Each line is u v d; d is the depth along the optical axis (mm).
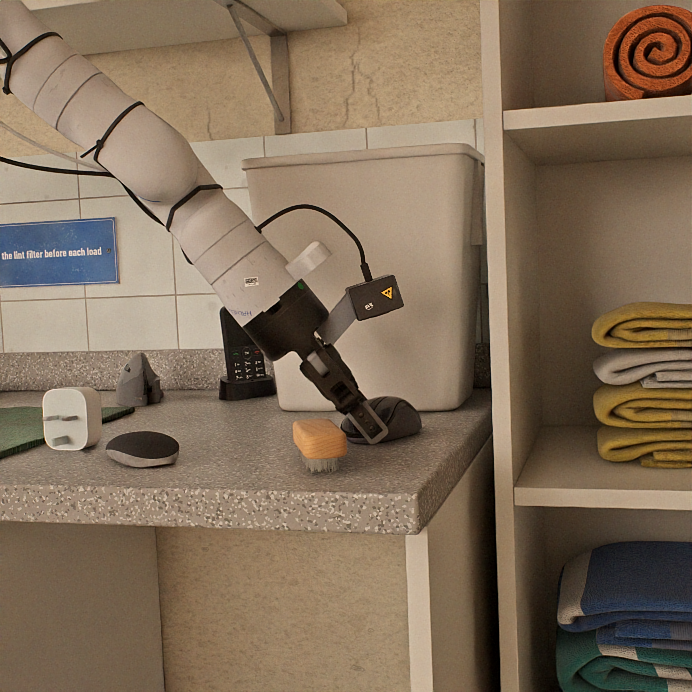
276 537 1422
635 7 1218
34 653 1162
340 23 1314
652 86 898
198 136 1401
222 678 1466
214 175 1397
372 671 1399
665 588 1022
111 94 885
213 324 1418
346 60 1332
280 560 1423
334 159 1090
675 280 1233
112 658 1338
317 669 1422
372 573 1386
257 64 1261
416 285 1093
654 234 1235
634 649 995
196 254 906
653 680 994
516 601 947
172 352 1422
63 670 1221
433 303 1091
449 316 1090
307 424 842
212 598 1459
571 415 1283
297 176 1109
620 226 1245
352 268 1109
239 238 900
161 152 870
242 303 905
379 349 1116
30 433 1048
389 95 1321
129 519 781
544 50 1252
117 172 879
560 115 897
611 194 1245
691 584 1033
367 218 1095
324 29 1337
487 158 916
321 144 1350
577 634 1069
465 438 942
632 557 1127
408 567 752
